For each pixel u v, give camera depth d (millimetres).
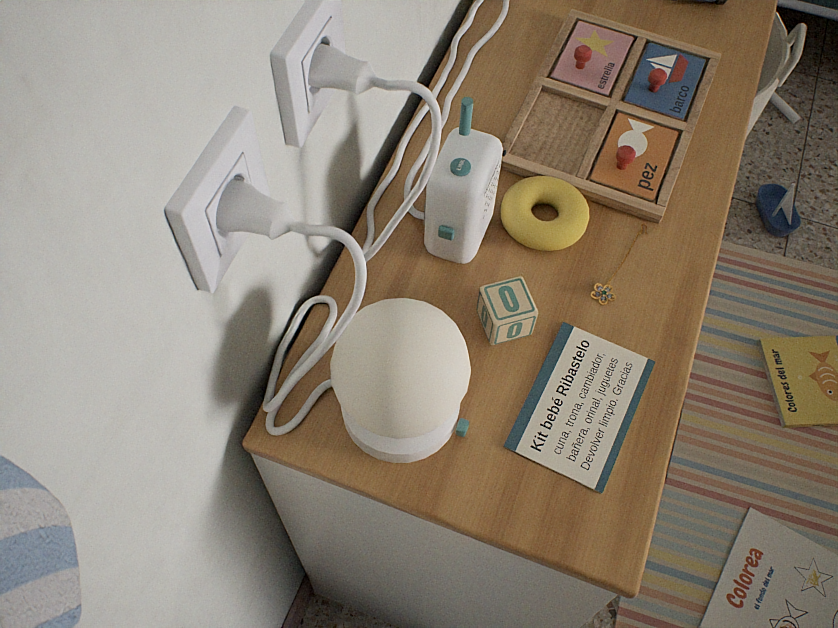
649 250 749
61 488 432
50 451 410
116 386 453
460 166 648
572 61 855
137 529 543
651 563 1210
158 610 630
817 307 1441
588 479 635
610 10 915
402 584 898
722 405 1342
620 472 641
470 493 630
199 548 675
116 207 396
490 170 660
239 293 579
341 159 699
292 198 618
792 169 1609
